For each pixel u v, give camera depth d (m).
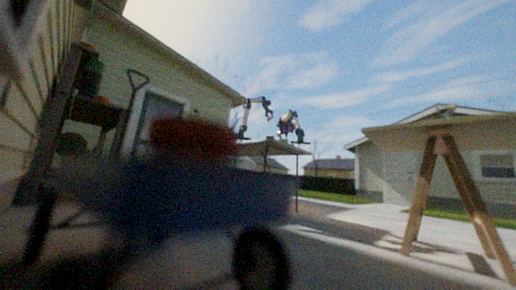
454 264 0.994
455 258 1.102
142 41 4.073
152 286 0.532
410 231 1.052
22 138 1.019
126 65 3.818
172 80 4.483
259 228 0.525
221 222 0.277
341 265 0.822
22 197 1.246
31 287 0.475
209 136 0.356
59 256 0.642
